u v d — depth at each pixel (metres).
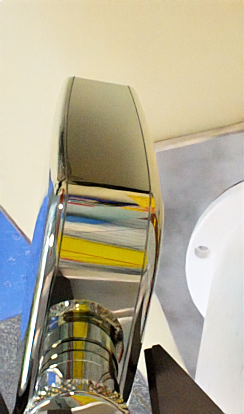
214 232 0.368
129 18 0.335
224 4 0.322
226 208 0.358
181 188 0.369
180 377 0.143
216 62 0.338
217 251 0.374
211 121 0.355
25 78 0.364
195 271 0.384
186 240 0.386
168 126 0.362
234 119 0.352
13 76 0.365
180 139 0.359
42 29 0.347
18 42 0.353
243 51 0.332
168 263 0.398
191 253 0.378
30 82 0.364
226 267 0.339
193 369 0.440
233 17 0.324
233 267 0.332
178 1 0.326
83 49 0.348
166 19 0.331
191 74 0.344
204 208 0.373
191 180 0.365
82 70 0.355
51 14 0.342
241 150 0.349
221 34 0.330
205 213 0.368
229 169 0.357
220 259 0.357
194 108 0.353
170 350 0.449
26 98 0.370
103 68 0.352
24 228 0.419
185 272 0.399
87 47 0.347
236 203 0.355
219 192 0.365
